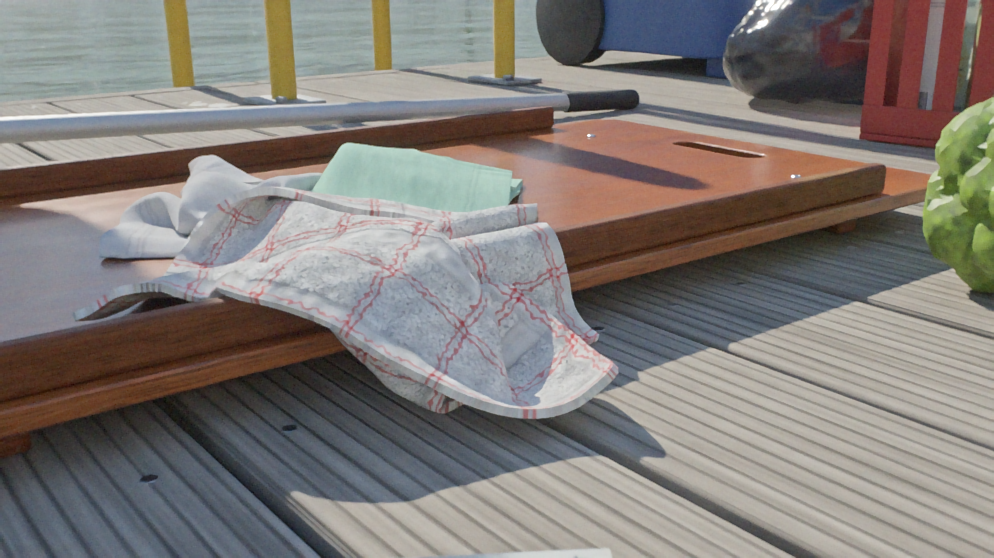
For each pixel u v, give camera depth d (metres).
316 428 0.418
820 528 0.339
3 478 0.379
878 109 1.066
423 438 0.408
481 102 1.181
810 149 1.039
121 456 0.395
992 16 0.967
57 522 0.348
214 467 0.386
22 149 1.076
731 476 0.374
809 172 0.755
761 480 0.371
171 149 0.753
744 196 0.592
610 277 0.531
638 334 0.519
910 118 1.045
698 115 1.281
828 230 0.710
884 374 0.468
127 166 0.733
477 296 0.445
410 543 0.334
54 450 0.400
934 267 0.631
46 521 0.349
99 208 0.659
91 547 0.333
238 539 0.337
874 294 0.581
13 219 0.632
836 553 0.325
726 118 1.251
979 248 0.548
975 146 0.550
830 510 0.350
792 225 0.618
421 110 1.130
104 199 0.685
